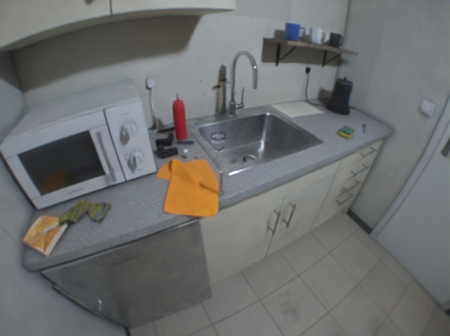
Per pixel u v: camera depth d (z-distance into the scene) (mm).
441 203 906
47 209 527
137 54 744
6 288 264
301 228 1251
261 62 1062
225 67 984
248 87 1123
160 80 865
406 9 732
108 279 566
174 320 1019
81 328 506
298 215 1092
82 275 497
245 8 830
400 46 881
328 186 1088
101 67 696
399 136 1103
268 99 1243
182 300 941
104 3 379
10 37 280
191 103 1014
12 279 299
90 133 493
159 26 717
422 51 771
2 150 356
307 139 954
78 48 599
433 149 895
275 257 1393
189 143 859
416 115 952
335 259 1359
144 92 860
